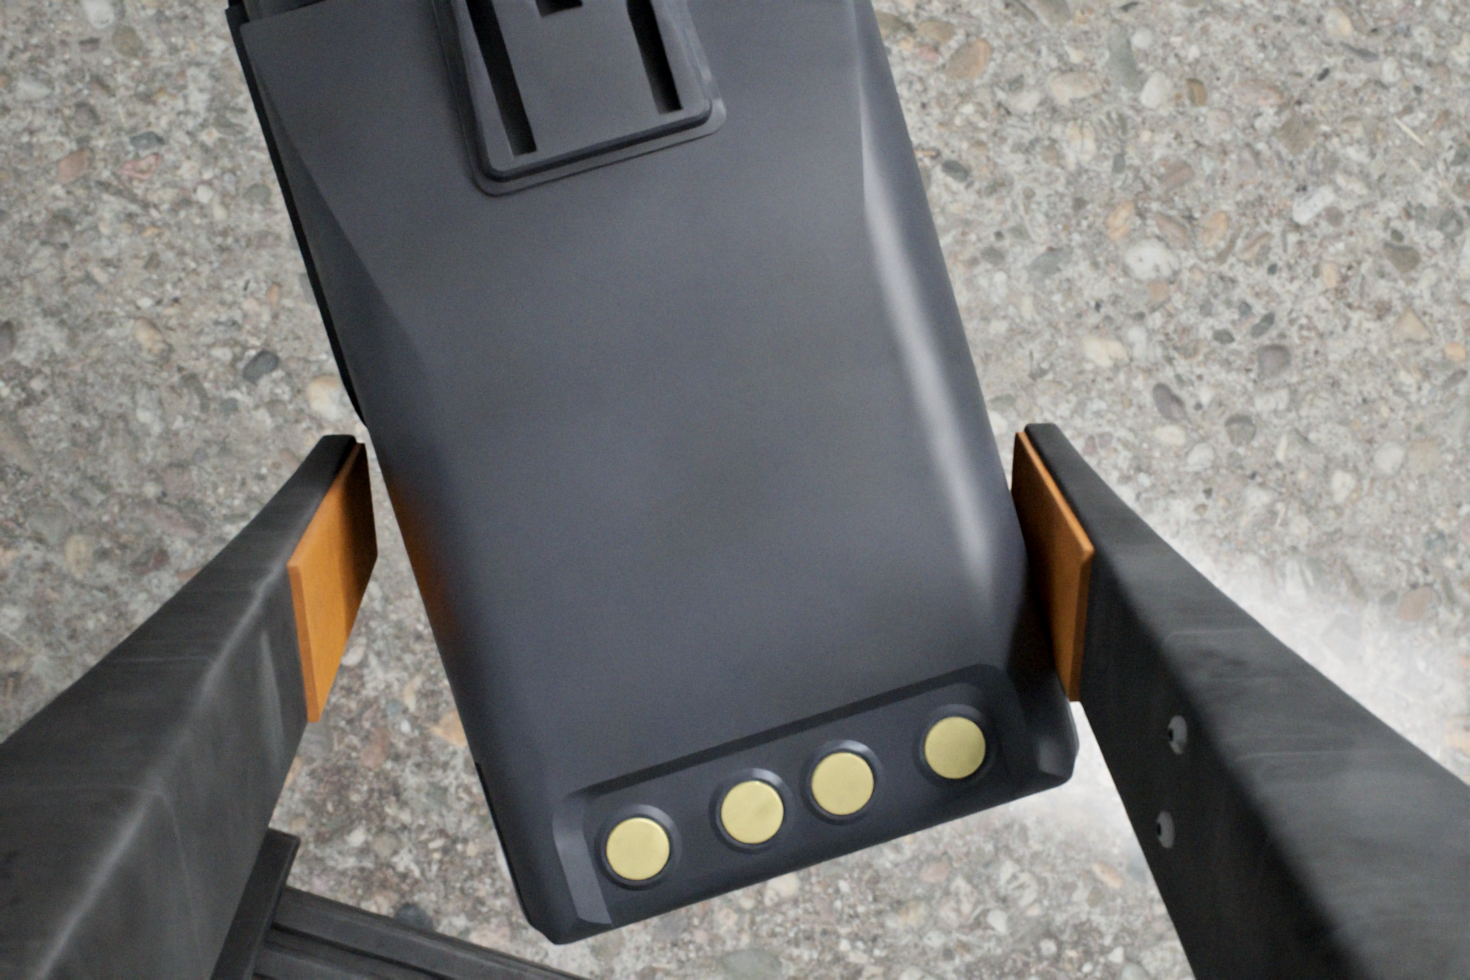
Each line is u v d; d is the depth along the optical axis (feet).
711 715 0.486
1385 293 1.565
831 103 0.479
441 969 1.267
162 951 0.344
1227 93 1.570
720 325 0.478
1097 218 1.528
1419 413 1.551
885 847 1.405
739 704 0.486
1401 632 1.514
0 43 1.387
